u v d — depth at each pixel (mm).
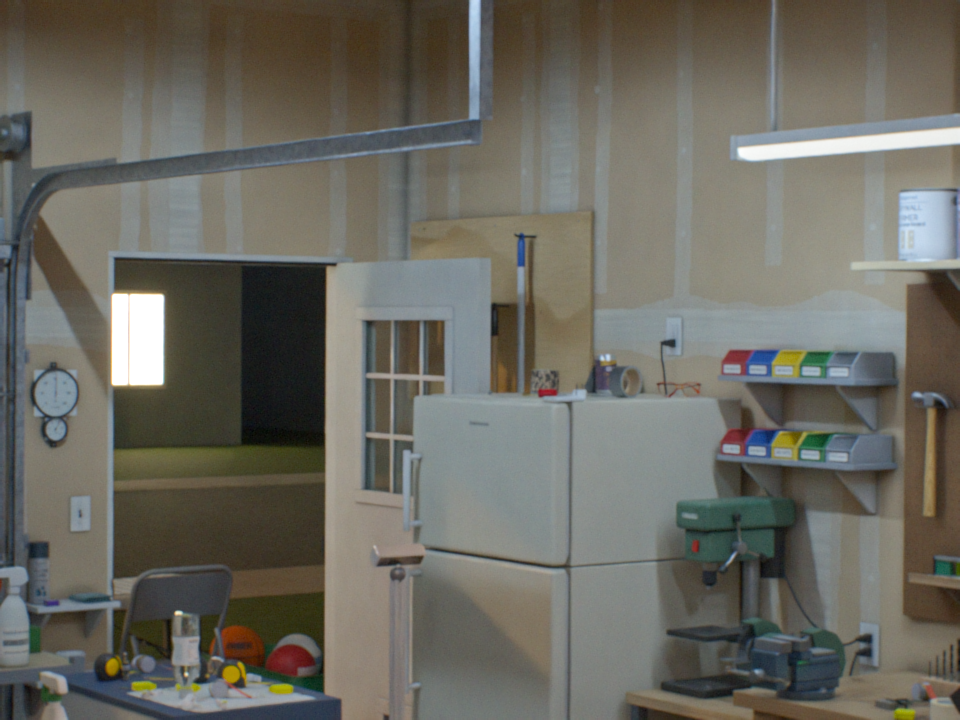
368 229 7839
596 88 7040
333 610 7861
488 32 4952
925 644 5901
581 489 6083
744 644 6022
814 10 6232
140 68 7299
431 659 6511
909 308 5913
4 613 6241
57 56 7124
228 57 7493
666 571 6271
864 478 6019
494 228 7466
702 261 6628
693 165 6659
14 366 6981
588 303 7051
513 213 7408
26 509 7091
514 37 7398
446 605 6446
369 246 7843
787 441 6178
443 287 7173
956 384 5778
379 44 7852
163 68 7349
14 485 6993
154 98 7332
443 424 6454
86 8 7181
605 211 7006
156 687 5449
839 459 5927
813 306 6242
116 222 7259
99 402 7235
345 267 7704
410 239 7917
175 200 7385
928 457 5809
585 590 6098
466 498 6360
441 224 7725
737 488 6425
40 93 7092
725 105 6540
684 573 6311
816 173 6230
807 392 6264
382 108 7864
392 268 7440
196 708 5102
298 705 5245
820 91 6215
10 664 6240
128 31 7271
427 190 7827
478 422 6309
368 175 7835
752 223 6447
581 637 6093
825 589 6209
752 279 6449
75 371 7165
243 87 7530
